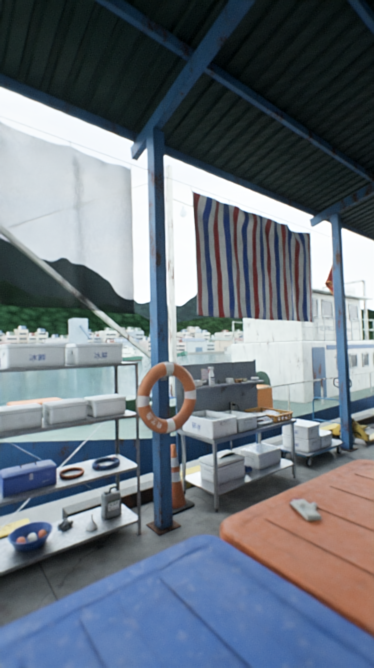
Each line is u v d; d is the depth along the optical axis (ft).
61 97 11.036
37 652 3.088
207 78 11.078
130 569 4.200
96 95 11.034
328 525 5.147
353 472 7.275
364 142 15.055
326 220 21.169
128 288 10.776
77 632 3.297
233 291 13.569
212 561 4.347
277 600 3.647
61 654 3.061
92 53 9.719
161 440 10.897
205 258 12.983
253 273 14.603
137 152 12.583
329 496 6.141
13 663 2.965
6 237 8.512
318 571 4.098
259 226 14.919
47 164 9.467
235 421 12.695
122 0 8.495
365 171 16.940
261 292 14.784
